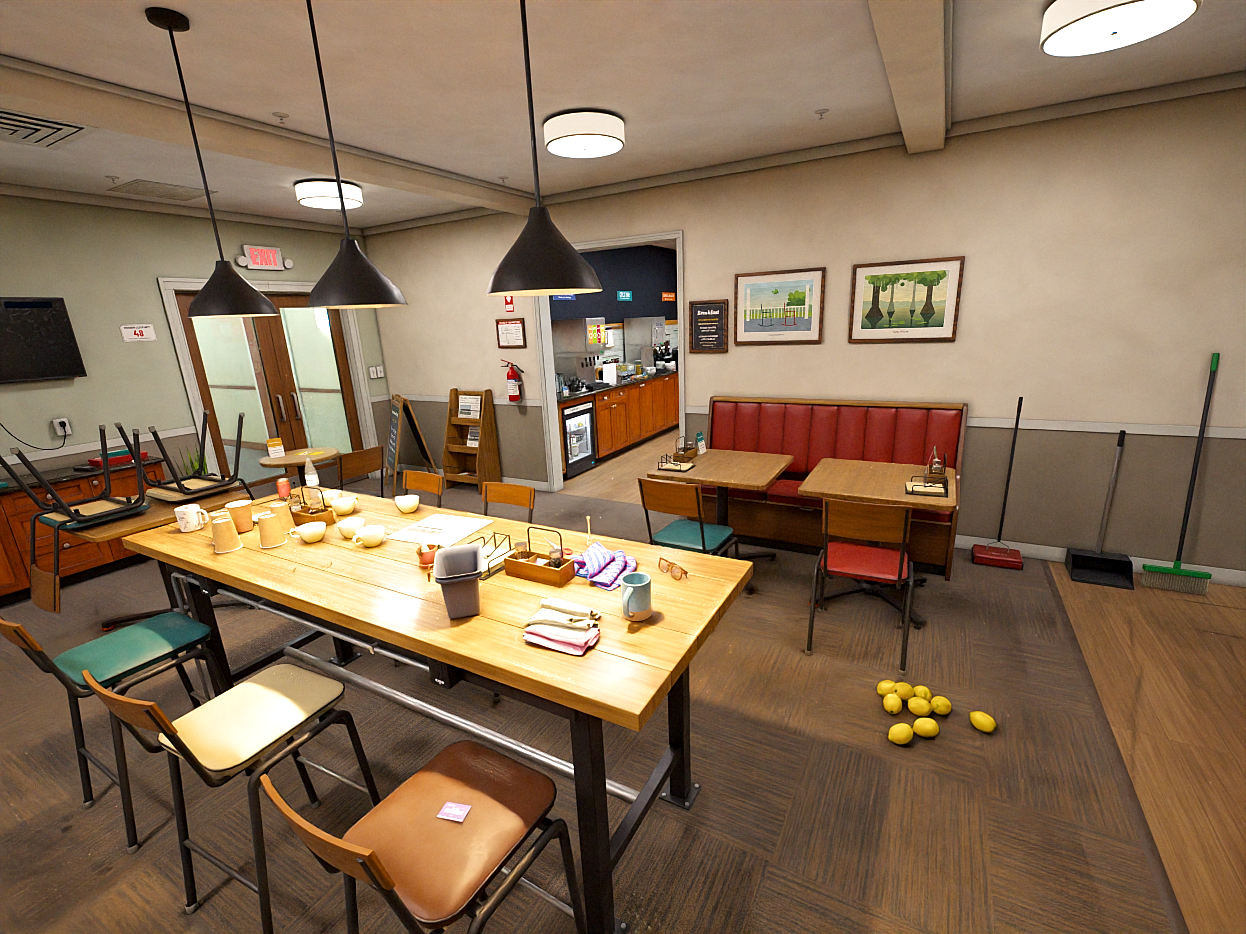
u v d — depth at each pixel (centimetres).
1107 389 337.6
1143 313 321.0
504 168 393.7
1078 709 238.3
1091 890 165.5
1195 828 183.1
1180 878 167.7
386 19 197.0
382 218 553.0
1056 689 251.1
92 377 425.6
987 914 160.2
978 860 175.8
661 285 896.3
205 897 175.1
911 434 381.8
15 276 385.5
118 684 184.4
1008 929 156.2
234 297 205.5
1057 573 356.9
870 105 302.6
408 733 241.9
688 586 165.7
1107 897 163.3
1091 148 313.6
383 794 210.8
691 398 471.3
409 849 115.8
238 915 169.2
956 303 361.5
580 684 123.4
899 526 246.0
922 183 355.4
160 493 333.0
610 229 467.0
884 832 186.6
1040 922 157.6
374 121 293.4
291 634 325.5
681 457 369.9
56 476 389.8
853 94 285.9
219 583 203.7
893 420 387.6
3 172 351.7
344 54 220.7
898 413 386.0
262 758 231.4
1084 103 308.1
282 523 222.9
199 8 185.4
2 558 367.5
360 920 166.2
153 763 231.3
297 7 187.3
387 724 248.0
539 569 170.4
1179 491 333.8
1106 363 334.7
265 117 281.4
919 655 279.9
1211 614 304.0
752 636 302.7
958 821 189.4
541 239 134.7
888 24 189.6
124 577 413.9
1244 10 217.9
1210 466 324.2
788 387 429.7
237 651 310.5
